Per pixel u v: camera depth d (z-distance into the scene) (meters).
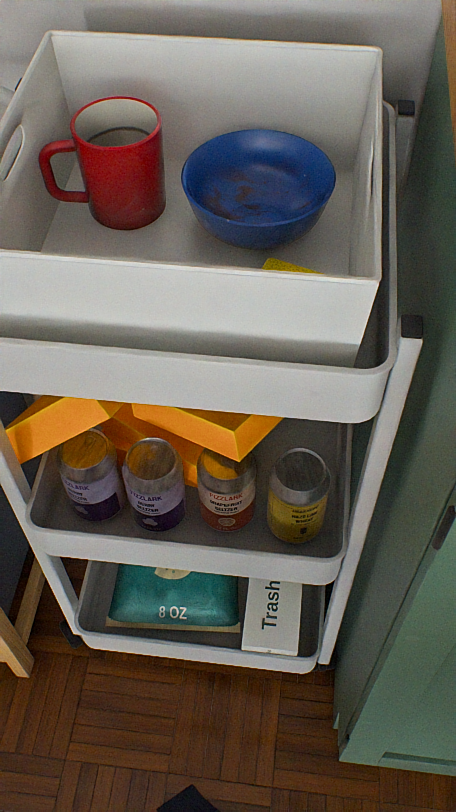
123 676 1.199
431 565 0.539
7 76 0.850
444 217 0.601
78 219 0.755
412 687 0.754
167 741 1.141
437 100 0.691
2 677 1.200
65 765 1.123
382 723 0.866
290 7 0.752
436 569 0.543
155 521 0.870
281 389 0.586
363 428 1.097
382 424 0.644
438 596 0.578
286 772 1.114
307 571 0.838
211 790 1.101
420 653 0.678
